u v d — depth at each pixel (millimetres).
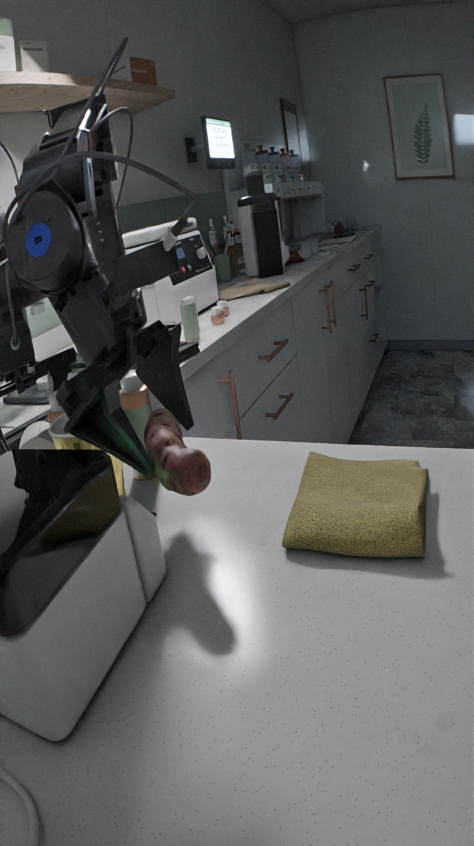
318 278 1944
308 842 196
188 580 398
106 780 242
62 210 346
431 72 3095
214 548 431
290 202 3247
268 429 1459
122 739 268
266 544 423
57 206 345
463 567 341
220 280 1941
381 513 381
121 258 378
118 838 208
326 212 3900
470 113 3071
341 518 396
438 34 2944
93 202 431
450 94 3091
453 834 176
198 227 2170
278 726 263
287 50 3327
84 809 224
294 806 216
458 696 247
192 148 2059
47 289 383
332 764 234
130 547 346
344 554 382
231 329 1177
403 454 509
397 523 367
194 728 271
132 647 339
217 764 247
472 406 2813
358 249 2744
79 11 1335
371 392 3300
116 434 410
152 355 485
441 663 273
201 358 1046
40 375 577
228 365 1208
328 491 449
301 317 1739
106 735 272
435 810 191
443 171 3334
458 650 277
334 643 311
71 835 209
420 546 354
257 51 2779
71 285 400
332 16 3264
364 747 238
